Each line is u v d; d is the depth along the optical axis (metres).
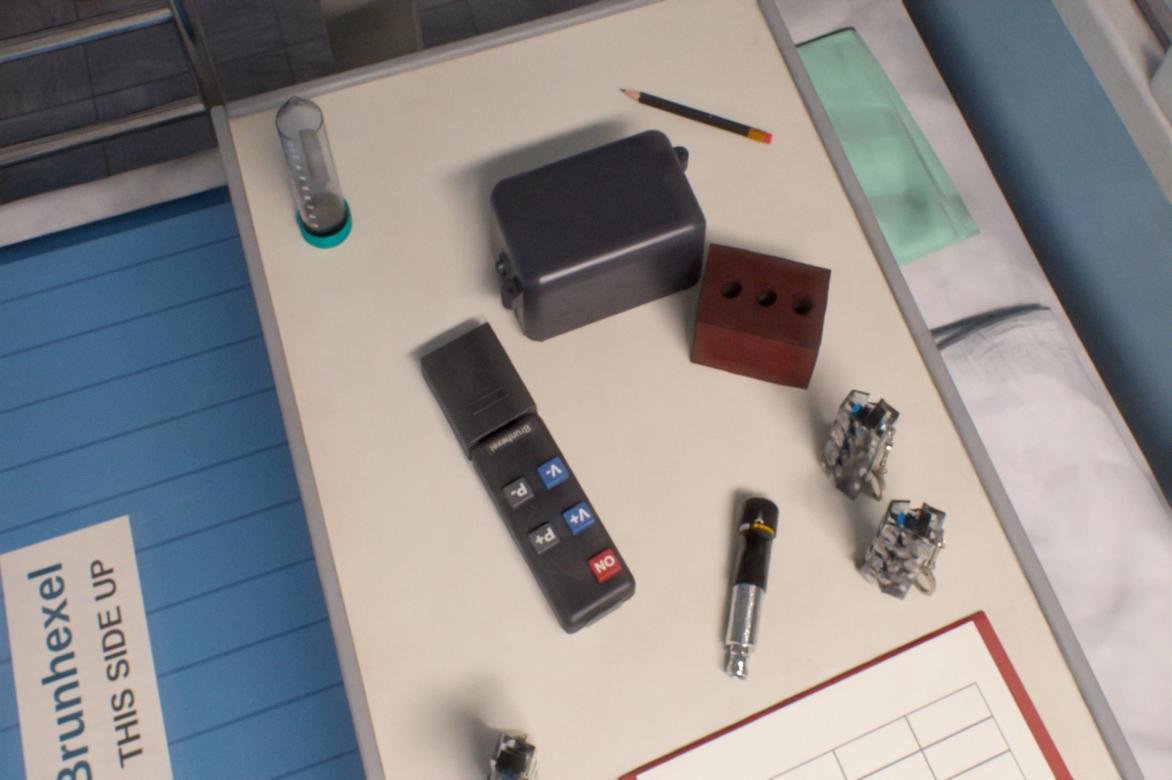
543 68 0.922
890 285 0.847
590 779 0.716
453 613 0.754
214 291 1.156
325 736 0.994
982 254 1.190
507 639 0.749
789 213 0.874
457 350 0.803
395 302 0.841
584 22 0.937
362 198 0.874
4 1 2.145
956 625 0.754
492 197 0.804
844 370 0.825
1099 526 1.033
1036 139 1.192
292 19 2.142
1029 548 0.769
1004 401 1.090
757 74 0.923
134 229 1.181
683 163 0.836
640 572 0.767
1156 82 1.019
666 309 0.842
